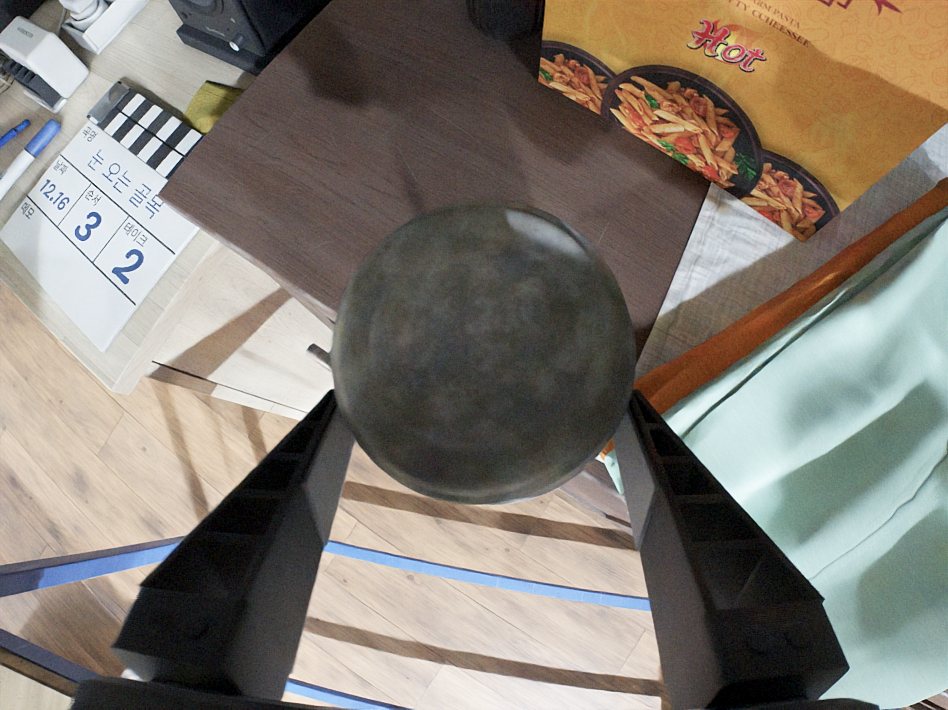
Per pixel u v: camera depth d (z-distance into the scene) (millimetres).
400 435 115
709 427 252
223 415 1173
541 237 114
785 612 72
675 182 320
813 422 250
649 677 1011
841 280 277
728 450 251
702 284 303
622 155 326
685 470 107
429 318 117
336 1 368
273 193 330
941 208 278
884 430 264
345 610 1068
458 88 342
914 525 249
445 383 114
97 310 442
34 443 1175
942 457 253
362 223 322
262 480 107
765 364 258
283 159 335
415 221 125
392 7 363
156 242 453
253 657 78
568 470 109
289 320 683
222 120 346
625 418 126
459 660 1036
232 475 1141
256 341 636
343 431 131
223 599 77
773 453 248
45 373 1217
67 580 469
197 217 329
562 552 1080
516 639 1042
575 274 111
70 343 441
